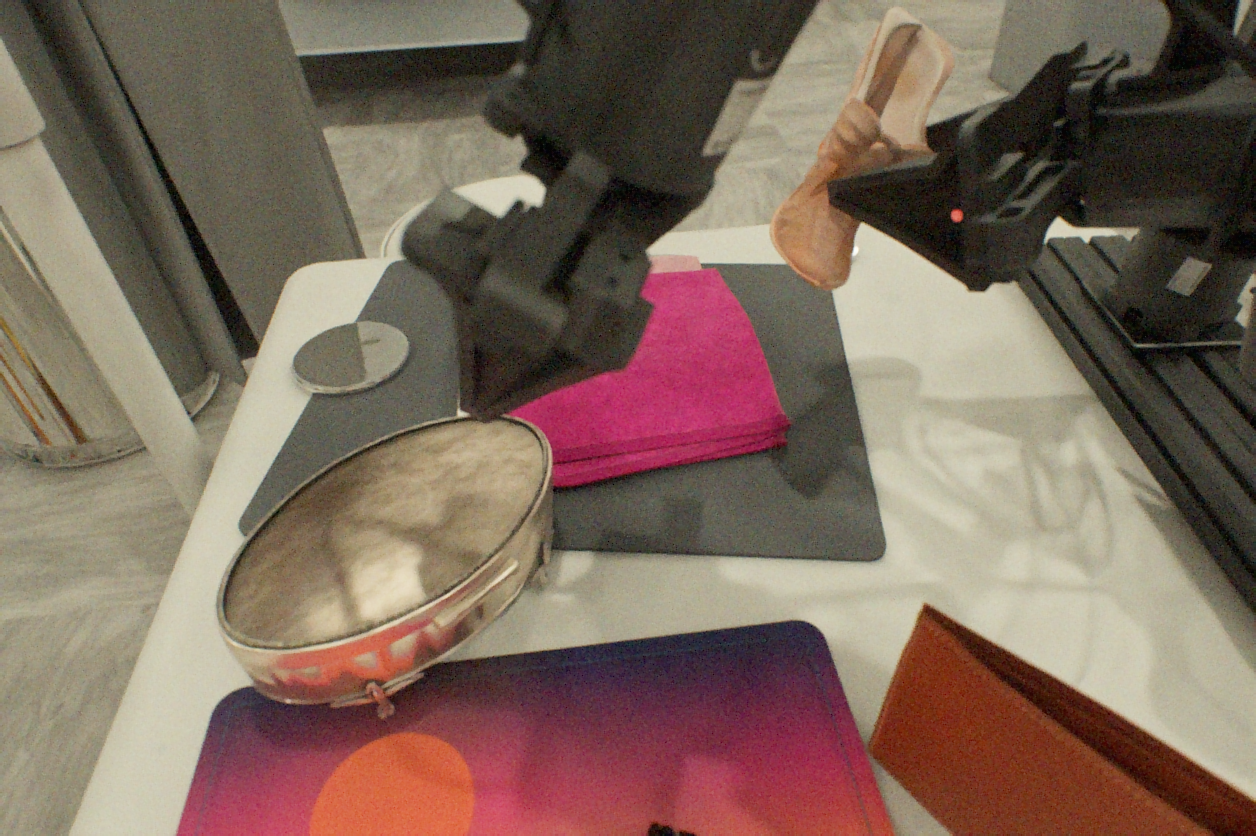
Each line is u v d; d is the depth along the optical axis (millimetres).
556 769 313
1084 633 356
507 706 334
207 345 1247
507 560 331
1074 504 413
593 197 186
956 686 254
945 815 291
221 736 328
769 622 365
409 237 178
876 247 617
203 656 361
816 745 318
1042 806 246
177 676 354
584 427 444
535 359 228
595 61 177
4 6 865
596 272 178
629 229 197
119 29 880
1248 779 306
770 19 170
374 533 320
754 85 184
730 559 393
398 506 330
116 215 1050
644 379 458
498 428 377
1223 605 365
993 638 355
